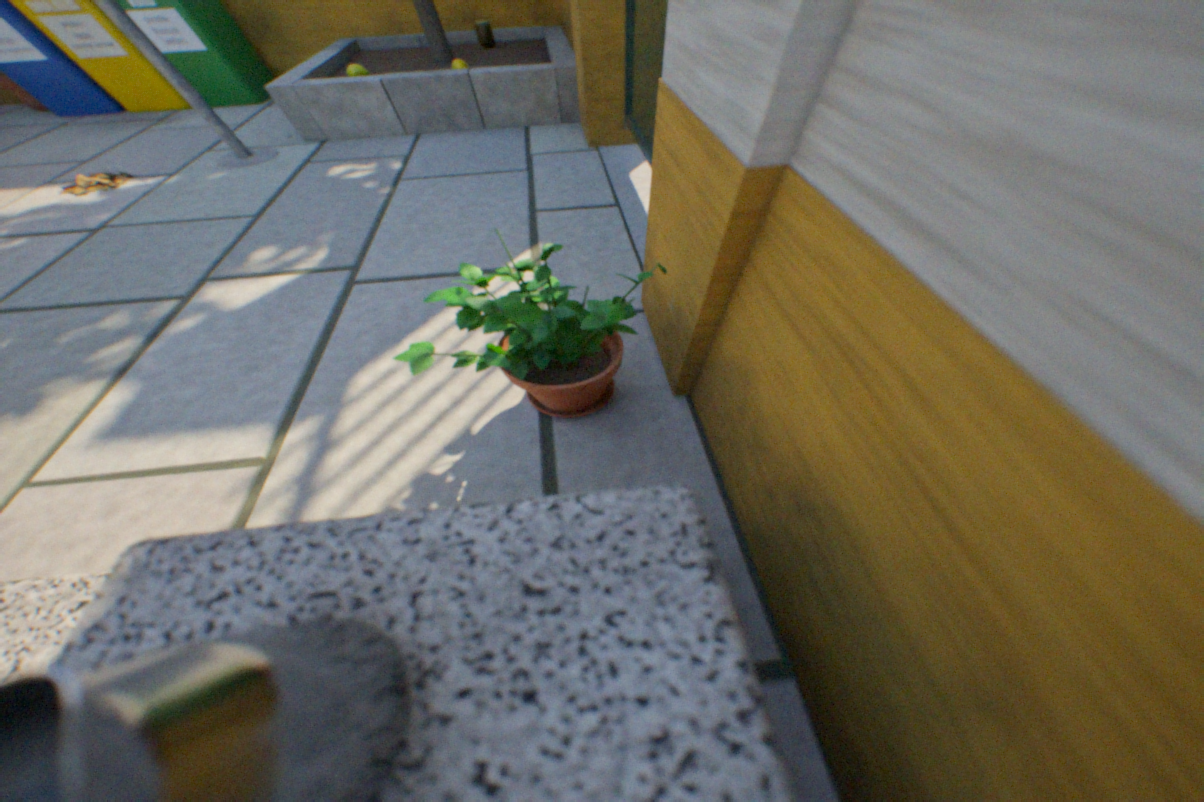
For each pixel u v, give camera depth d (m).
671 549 0.212
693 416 0.600
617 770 0.157
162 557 0.218
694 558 0.209
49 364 0.722
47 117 1.797
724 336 0.436
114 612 0.201
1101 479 0.125
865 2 0.187
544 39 1.870
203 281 0.889
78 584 0.349
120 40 1.569
